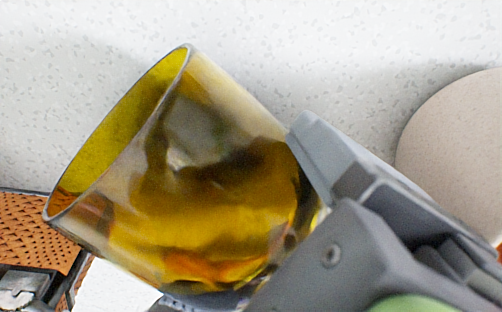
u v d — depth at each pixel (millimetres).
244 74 163
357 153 87
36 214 185
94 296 248
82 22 154
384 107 169
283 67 161
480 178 115
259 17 150
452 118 139
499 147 116
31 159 191
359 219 65
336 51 157
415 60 157
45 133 183
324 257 66
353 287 58
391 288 56
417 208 77
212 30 154
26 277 150
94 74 166
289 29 152
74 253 171
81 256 174
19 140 185
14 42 159
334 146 93
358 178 78
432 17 148
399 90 165
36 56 162
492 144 119
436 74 160
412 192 79
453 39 152
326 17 150
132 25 154
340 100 168
